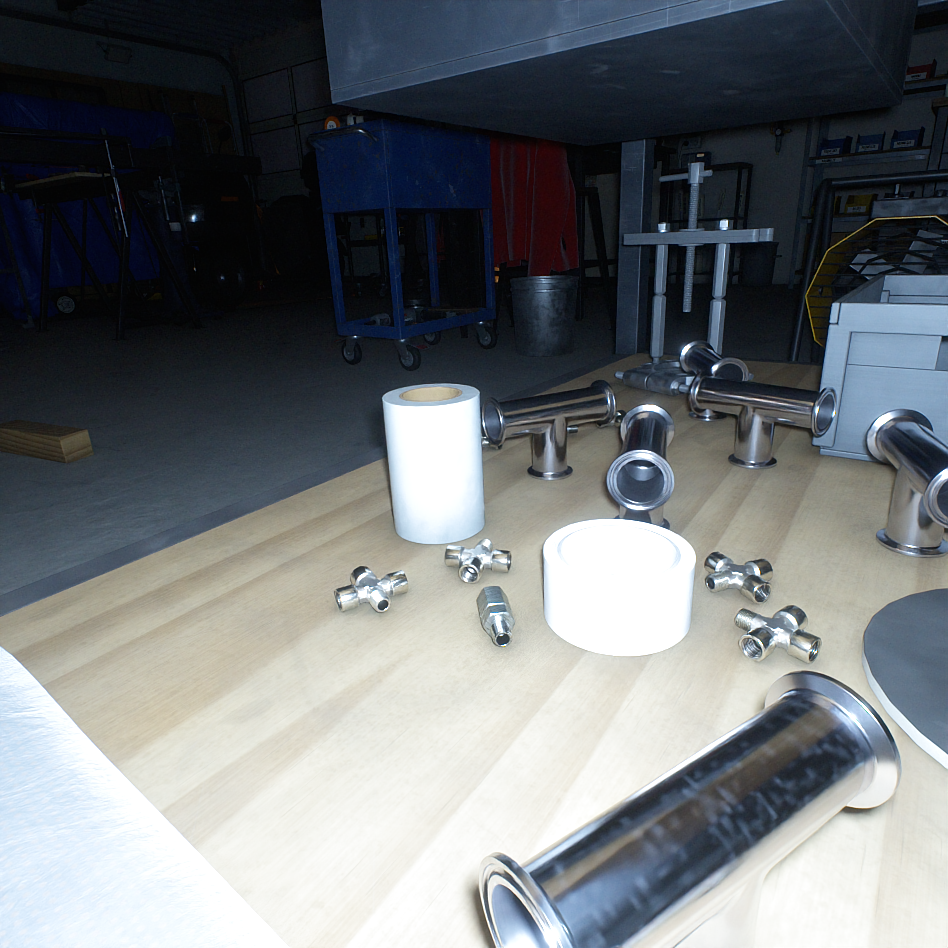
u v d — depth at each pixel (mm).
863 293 775
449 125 6293
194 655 422
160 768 331
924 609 419
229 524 618
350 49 645
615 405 695
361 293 5642
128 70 7080
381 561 533
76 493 1352
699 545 535
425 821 294
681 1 463
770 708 234
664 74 620
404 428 527
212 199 4949
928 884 256
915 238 1403
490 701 368
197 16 6907
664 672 385
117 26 6920
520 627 435
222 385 2341
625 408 952
